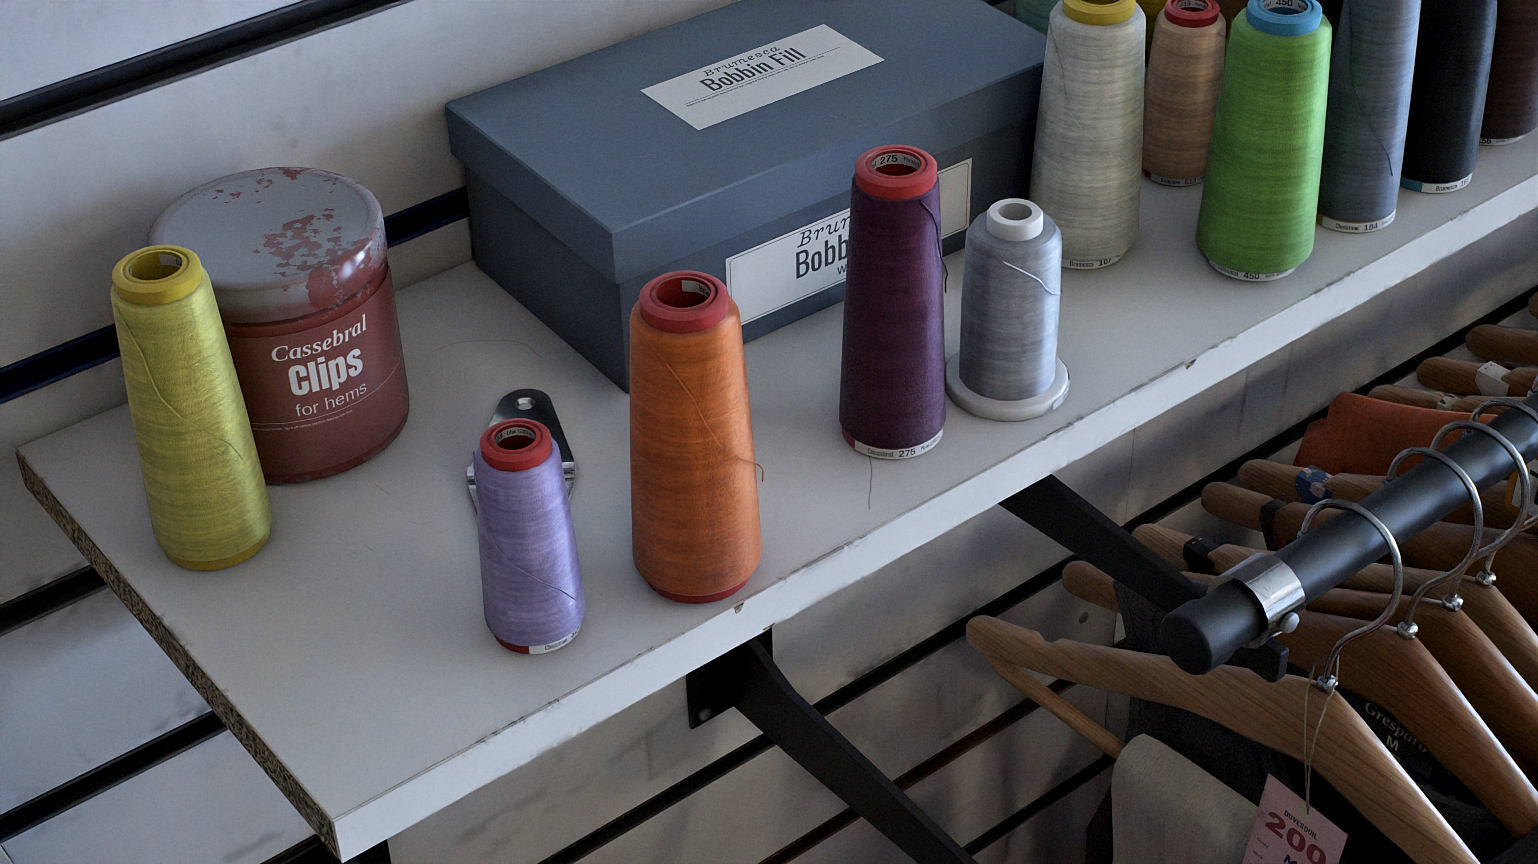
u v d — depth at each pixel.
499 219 0.858
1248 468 1.261
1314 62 0.817
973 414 0.807
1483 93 0.903
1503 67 0.925
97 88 0.779
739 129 0.829
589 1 0.881
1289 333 0.867
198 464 0.719
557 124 0.835
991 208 0.778
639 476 0.704
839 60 0.870
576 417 0.812
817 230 0.840
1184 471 1.343
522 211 0.837
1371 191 0.888
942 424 0.791
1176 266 0.884
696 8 0.918
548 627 0.702
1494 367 1.308
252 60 0.796
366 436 0.785
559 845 1.128
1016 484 0.797
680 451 0.688
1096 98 0.834
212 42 0.800
